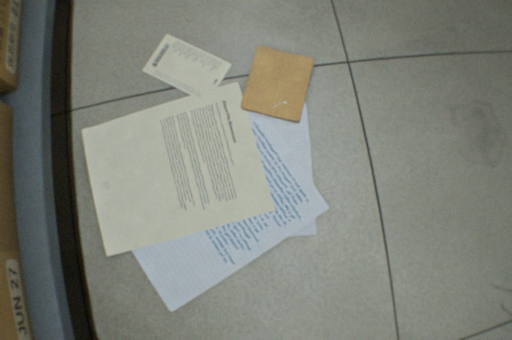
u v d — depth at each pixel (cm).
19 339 40.2
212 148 63.3
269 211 61.8
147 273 60.6
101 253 61.2
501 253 60.7
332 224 61.7
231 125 63.8
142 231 61.4
